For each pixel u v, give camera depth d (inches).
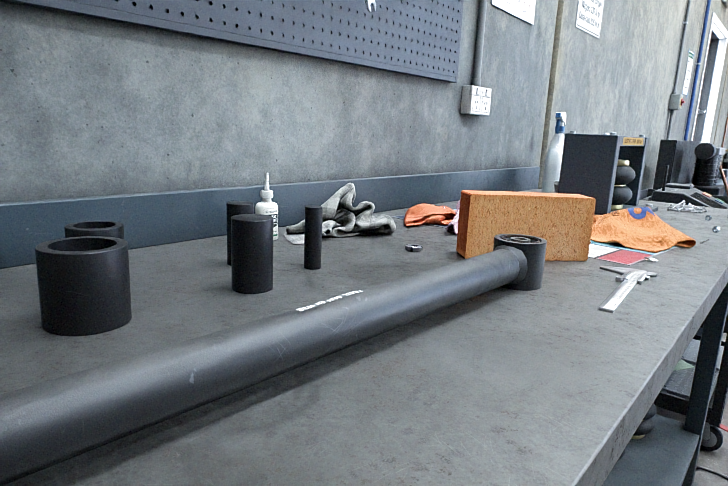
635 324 22.40
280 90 39.30
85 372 11.73
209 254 30.84
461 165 61.77
